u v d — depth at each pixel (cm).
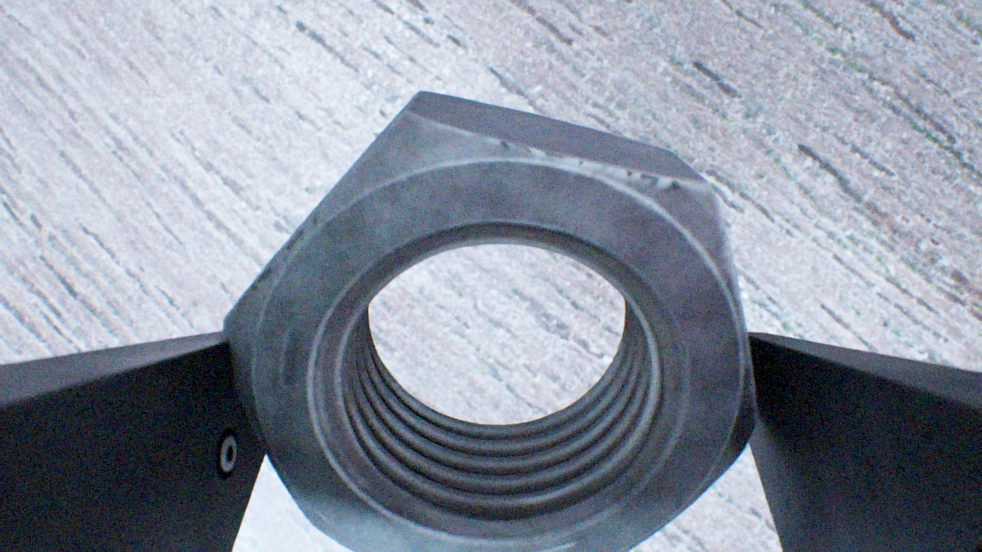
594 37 22.1
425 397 22.4
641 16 22.0
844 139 21.7
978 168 21.5
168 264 22.8
